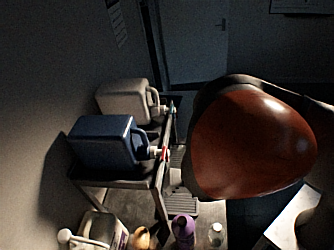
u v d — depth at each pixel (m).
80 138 0.638
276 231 0.925
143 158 0.720
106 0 1.032
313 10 2.255
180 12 2.316
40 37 0.603
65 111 0.741
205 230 0.840
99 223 0.701
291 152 0.165
